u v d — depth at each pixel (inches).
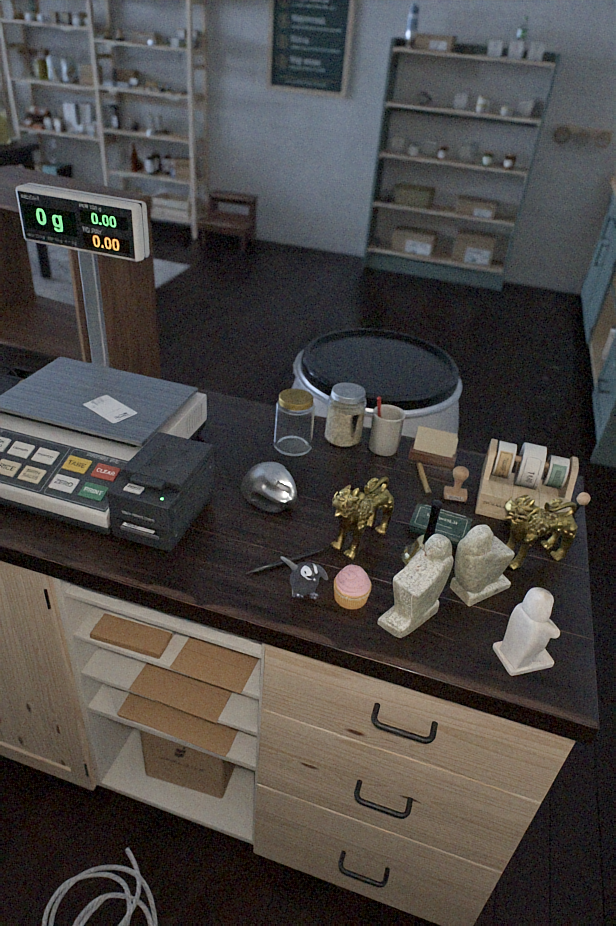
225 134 214.03
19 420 48.85
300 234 223.94
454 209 201.42
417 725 41.51
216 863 61.25
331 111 200.53
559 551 46.01
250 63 200.27
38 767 63.16
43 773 67.04
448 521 47.77
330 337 72.13
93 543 44.01
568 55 175.01
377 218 213.45
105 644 49.60
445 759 42.51
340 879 56.18
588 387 151.41
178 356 148.49
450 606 41.72
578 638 40.32
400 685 38.23
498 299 196.61
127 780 62.85
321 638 38.78
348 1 183.27
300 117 204.22
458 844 47.47
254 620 39.53
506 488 49.49
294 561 44.05
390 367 67.17
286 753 48.05
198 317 167.89
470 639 39.59
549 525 44.18
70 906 57.46
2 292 89.87
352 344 71.21
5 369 63.10
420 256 205.50
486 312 186.75
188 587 41.35
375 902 59.56
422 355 70.21
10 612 49.93
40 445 46.73
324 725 44.66
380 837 50.35
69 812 64.05
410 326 173.76
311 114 202.69
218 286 187.60
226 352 152.12
